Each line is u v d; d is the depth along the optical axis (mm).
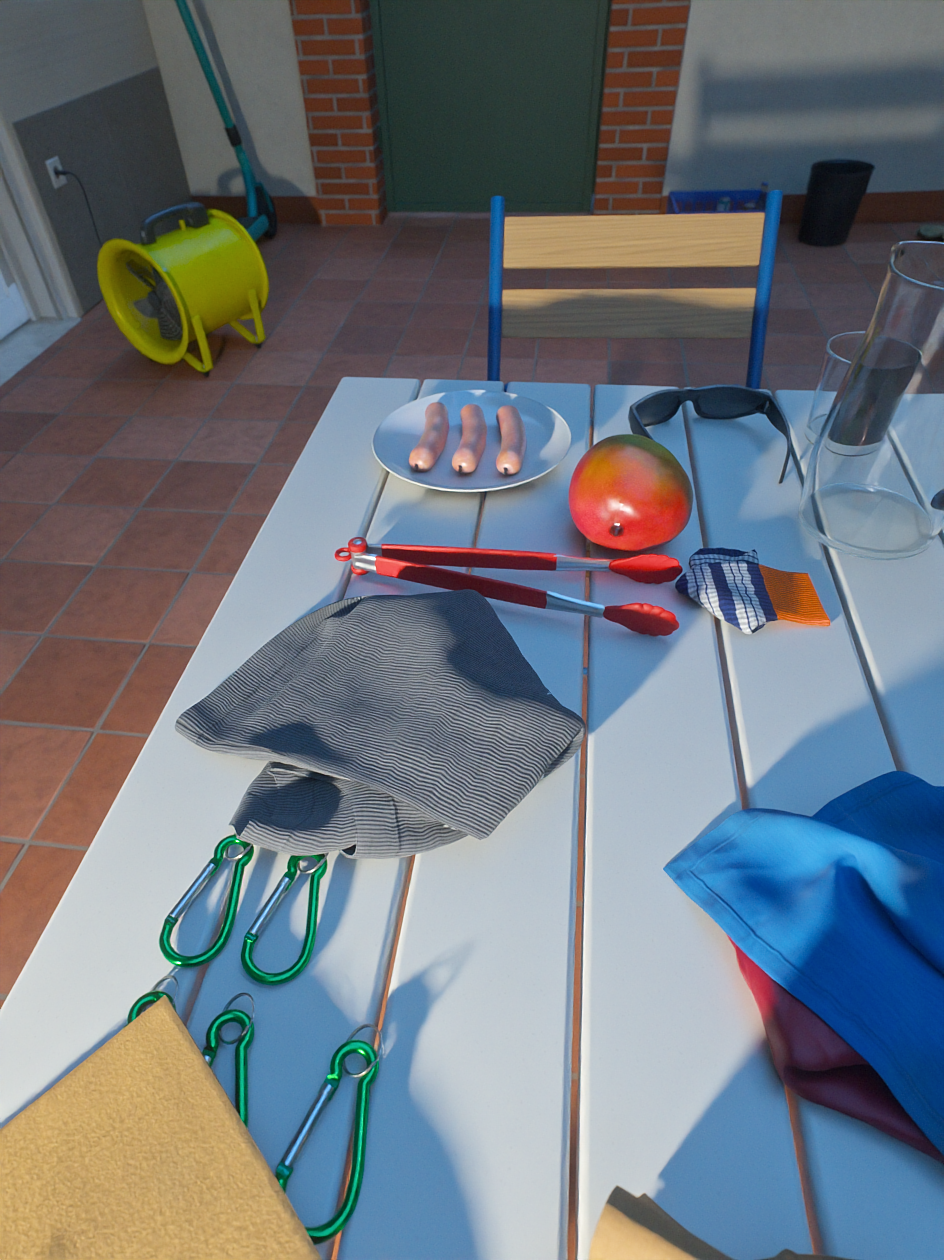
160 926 431
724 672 571
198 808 486
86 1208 326
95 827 1333
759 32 3122
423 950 415
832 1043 349
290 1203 326
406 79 3454
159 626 1707
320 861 442
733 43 3154
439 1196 337
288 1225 318
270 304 3072
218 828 475
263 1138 355
